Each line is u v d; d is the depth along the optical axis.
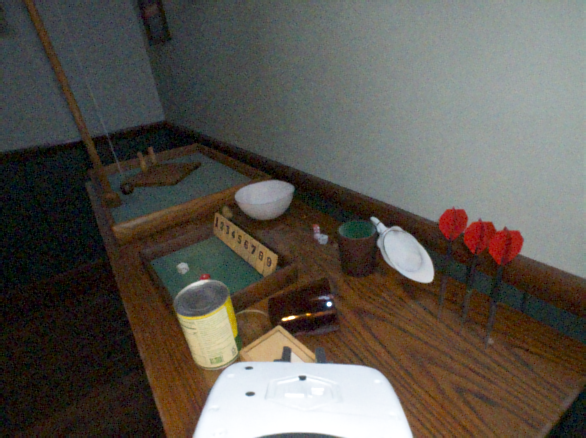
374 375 0.193
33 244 1.856
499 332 0.472
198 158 1.393
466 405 0.386
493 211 0.507
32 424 1.306
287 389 0.169
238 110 1.126
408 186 0.630
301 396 0.164
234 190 0.945
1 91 1.579
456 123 0.507
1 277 1.828
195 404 0.423
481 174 0.503
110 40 1.735
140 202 1.020
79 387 1.430
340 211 0.843
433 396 0.400
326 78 0.712
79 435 1.243
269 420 0.140
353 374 0.192
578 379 0.401
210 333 0.435
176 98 1.672
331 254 0.693
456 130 0.511
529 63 0.405
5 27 1.519
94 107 1.795
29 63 1.598
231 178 1.125
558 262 0.456
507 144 0.457
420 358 0.448
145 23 1.621
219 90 1.199
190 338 0.443
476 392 0.398
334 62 0.676
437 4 0.469
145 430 1.231
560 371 0.411
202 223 0.884
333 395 0.164
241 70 1.011
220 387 0.174
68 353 1.611
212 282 0.481
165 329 0.548
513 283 0.510
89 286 2.084
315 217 0.846
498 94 0.444
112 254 0.788
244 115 1.102
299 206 0.914
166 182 1.120
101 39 1.714
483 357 0.439
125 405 1.330
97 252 2.058
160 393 0.443
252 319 0.549
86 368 1.517
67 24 1.625
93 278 2.081
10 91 1.595
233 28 0.962
